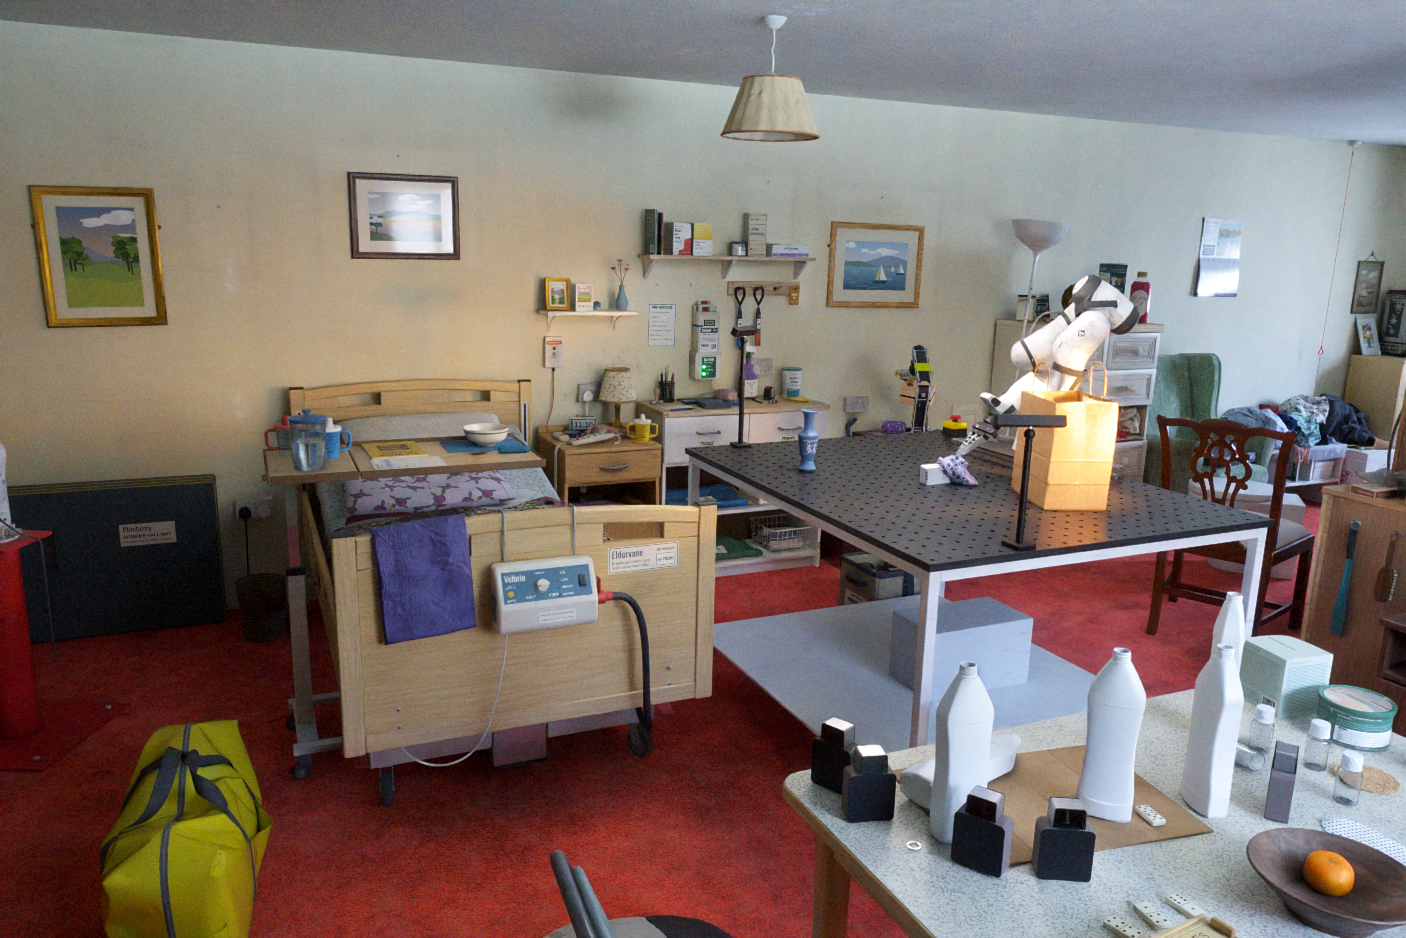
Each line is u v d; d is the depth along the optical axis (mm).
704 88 4930
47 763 3183
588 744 3411
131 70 3988
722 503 5057
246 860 2373
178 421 4313
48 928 2457
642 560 2891
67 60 3899
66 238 4010
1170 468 4364
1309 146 6643
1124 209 6132
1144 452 5928
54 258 4008
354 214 4403
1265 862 1485
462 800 3056
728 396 5112
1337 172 6797
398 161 4447
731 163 5066
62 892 2591
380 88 4357
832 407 5598
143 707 3595
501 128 4591
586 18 3509
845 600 4510
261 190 4257
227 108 4145
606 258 4911
